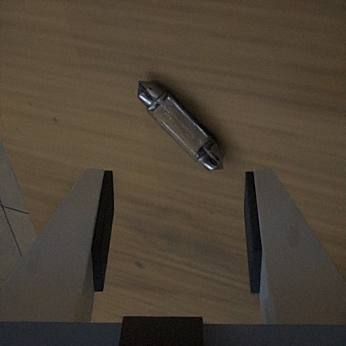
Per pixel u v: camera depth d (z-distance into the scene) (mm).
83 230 187
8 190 1933
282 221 190
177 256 291
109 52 242
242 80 225
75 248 181
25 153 295
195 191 264
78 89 259
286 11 203
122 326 144
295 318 159
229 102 232
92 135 271
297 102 220
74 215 192
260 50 215
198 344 139
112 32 236
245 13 210
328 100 215
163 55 233
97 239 186
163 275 303
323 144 225
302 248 181
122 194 283
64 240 184
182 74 234
